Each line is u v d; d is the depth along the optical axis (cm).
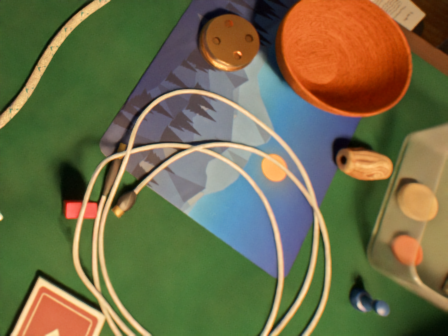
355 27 42.5
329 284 37.8
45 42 43.5
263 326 36.5
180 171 40.0
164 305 36.7
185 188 39.6
